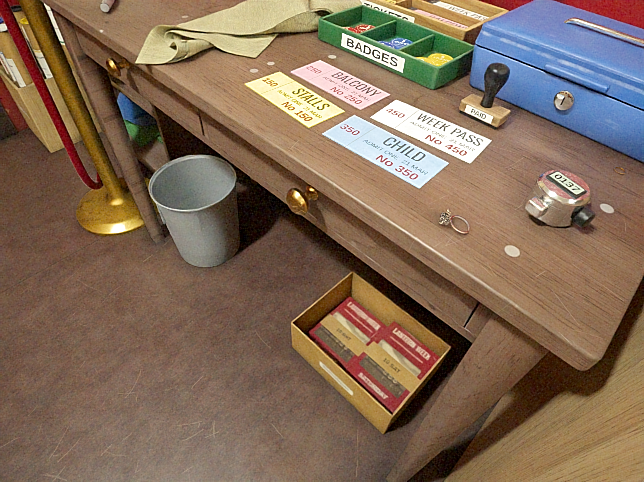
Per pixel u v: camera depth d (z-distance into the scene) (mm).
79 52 831
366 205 359
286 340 1095
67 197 1433
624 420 257
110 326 1099
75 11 645
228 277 1227
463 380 437
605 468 235
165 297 1170
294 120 445
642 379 276
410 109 469
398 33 602
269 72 519
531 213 339
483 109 446
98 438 907
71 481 845
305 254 1300
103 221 1319
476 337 407
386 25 582
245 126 436
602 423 288
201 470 875
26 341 1057
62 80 1040
